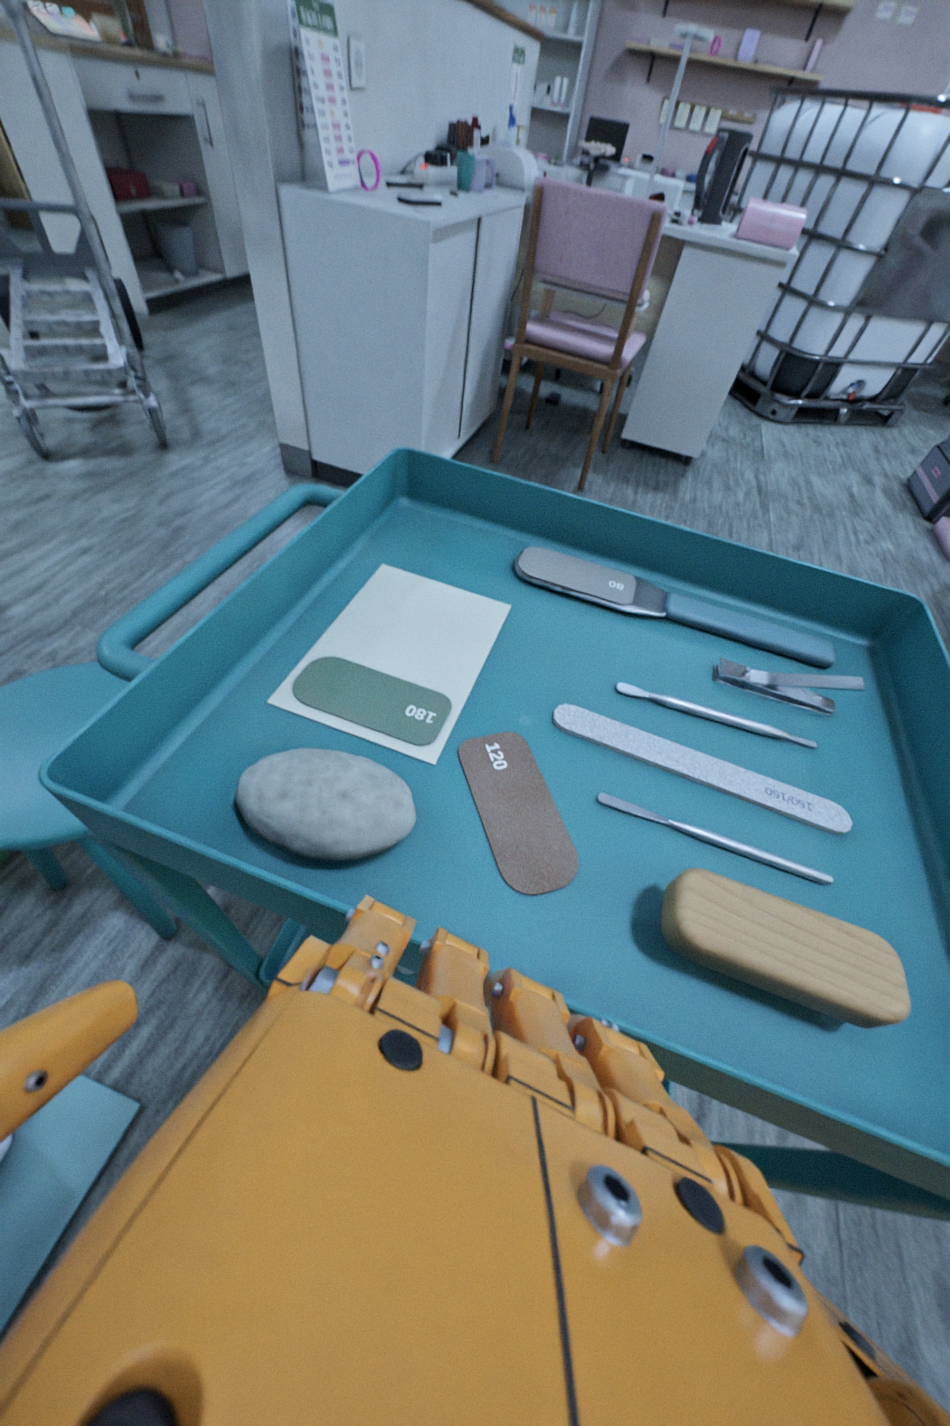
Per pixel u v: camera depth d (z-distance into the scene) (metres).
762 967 0.196
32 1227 0.630
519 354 1.843
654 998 0.215
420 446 1.648
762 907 0.210
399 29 1.520
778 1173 0.289
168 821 0.237
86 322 1.865
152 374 2.259
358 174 1.396
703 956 0.202
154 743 0.253
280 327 1.518
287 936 0.491
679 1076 0.185
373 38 1.433
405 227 1.256
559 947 0.223
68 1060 0.080
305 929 0.520
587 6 3.350
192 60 2.515
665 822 0.266
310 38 1.134
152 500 1.652
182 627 1.313
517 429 2.376
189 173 2.767
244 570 1.488
